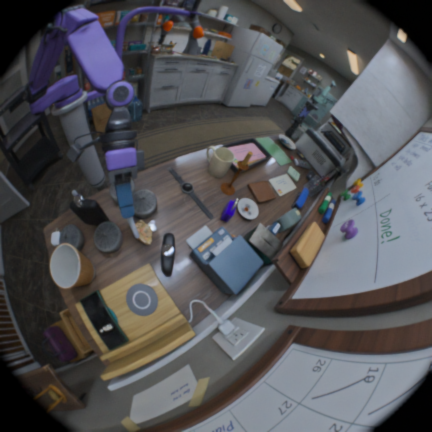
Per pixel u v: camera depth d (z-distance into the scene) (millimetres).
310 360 79
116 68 115
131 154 193
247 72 1765
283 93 4185
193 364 187
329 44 990
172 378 157
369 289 93
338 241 234
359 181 320
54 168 950
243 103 2590
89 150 482
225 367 147
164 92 1586
